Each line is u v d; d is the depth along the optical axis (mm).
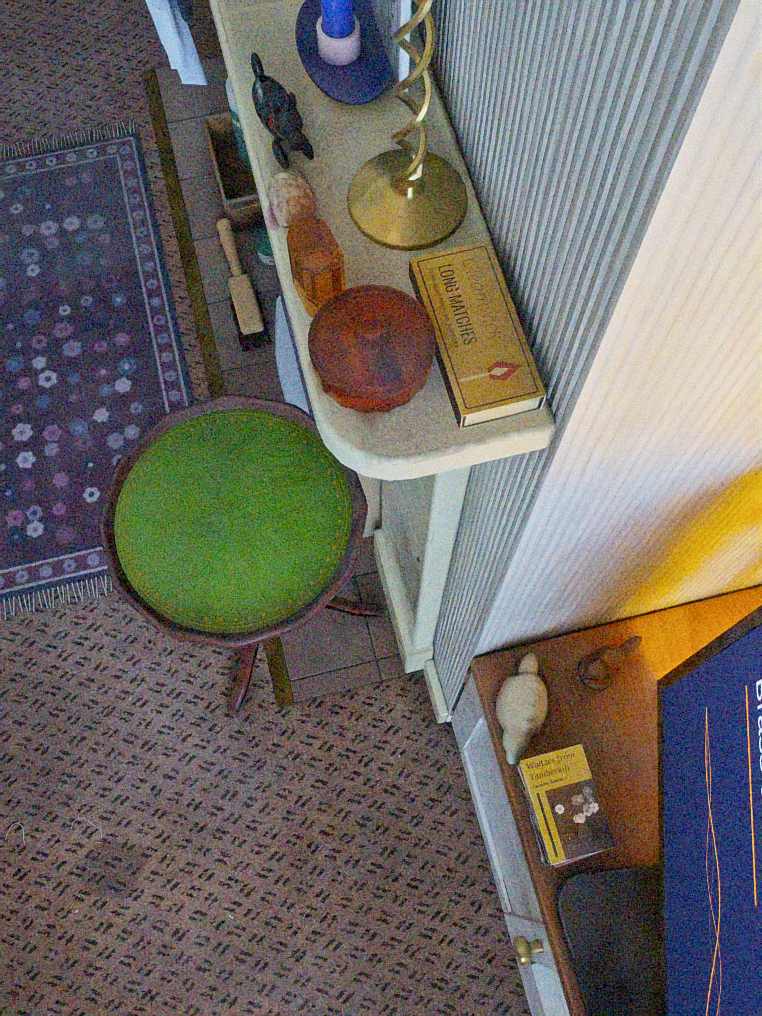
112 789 1624
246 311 1852
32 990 1521
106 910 1560
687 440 655
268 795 1620
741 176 386
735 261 448
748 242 435
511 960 1534
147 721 1663
